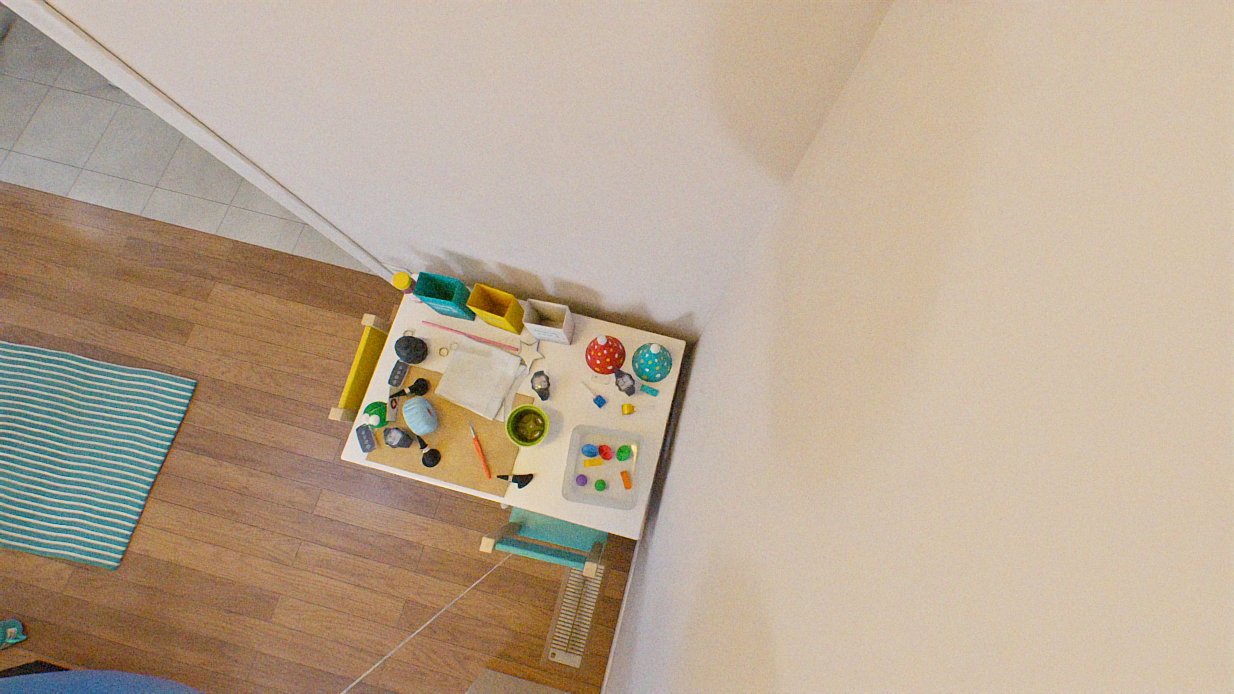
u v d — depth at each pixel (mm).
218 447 1580
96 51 617
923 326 182
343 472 1564
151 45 591
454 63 483
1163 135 105
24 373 1622
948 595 134
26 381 1618
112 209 1775
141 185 1799
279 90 614
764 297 501
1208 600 78
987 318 147
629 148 543
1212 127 96
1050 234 130
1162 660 82
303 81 581
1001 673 112
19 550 1492
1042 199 137
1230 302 85
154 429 1579
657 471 1486
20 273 1716
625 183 615
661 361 1057
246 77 604
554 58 443
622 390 1074
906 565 156
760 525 320
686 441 893
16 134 1845
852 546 193
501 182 697
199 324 1676
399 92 553
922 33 256
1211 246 90
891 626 156
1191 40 105
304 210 1012
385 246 1150
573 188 660
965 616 126
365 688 1423
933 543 146
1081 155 127
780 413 339
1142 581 88
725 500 443
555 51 434
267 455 1575
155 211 1775
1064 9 148
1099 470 101
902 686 144
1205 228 92
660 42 397
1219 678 74
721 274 809
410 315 1167
